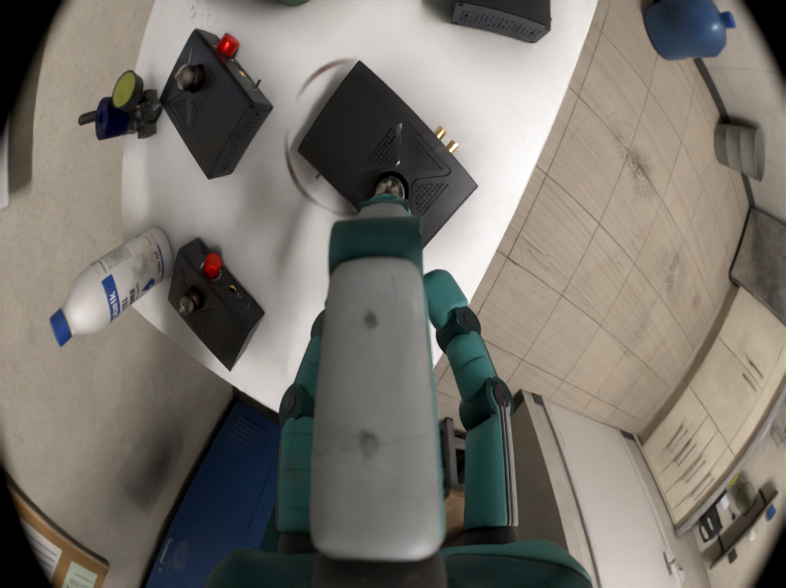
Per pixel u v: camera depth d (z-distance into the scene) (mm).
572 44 153
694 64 429
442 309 125
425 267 258
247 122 179
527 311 1087
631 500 857
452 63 180
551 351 1164
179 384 755
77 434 227
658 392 1274
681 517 705
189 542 637
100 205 258
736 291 764
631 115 681
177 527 646
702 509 559
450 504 994
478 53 173
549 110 186
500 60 174
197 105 158
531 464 970
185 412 826
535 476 915
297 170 225
